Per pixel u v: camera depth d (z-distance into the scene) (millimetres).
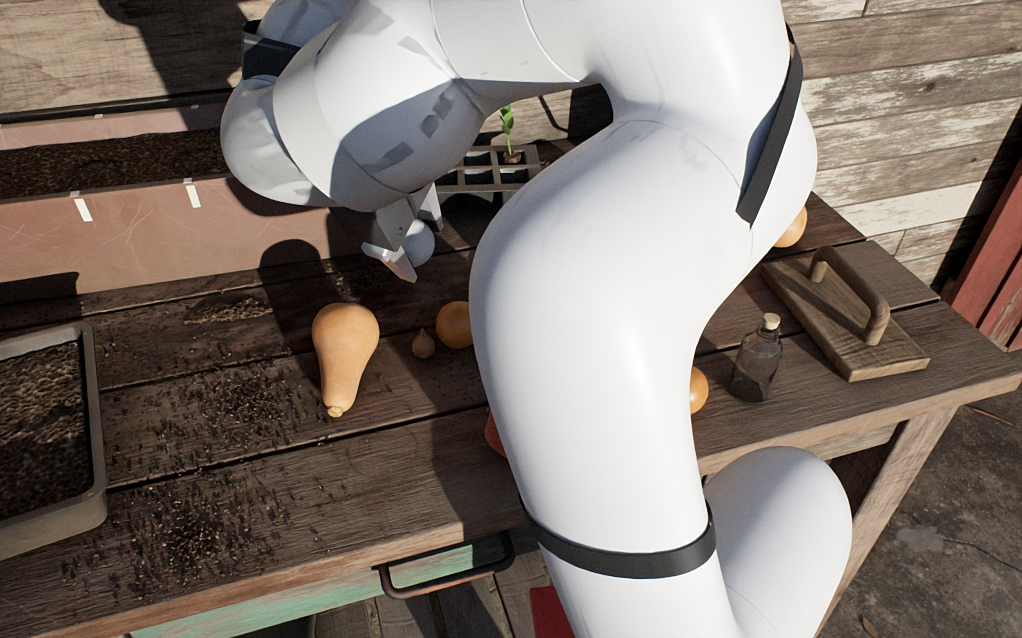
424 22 317
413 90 318
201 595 587
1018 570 1558
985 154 1563
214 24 897
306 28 395
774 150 267
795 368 785
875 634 1448
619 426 230
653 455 234
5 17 826
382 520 638
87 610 573
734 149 261
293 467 678
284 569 602
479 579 1243
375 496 656
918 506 1674
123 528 628
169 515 636
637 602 265
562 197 230
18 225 772
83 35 861
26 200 750
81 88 896
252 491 658
